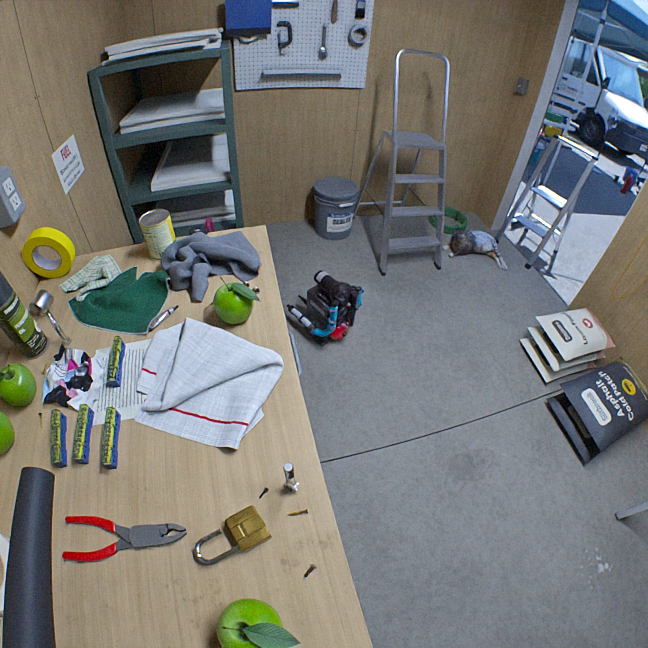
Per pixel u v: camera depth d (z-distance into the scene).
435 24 1.632
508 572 1.057
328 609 0.349
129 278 0.706
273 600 0.351
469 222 2.756
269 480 0.462
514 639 0.870
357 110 2.003
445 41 1.728
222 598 0.345
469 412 1.555
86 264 0.747
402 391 1.616
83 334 0.603
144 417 0.503
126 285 0.692
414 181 1.894
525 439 1.463
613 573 0.994
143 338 0.611
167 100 1.435
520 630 0.892
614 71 5.938
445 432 1.480
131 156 1.517
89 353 0.574
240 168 2.106
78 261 0.754
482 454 1.411
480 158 2.488
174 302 0.680
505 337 1.897
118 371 0.543
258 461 0.480
